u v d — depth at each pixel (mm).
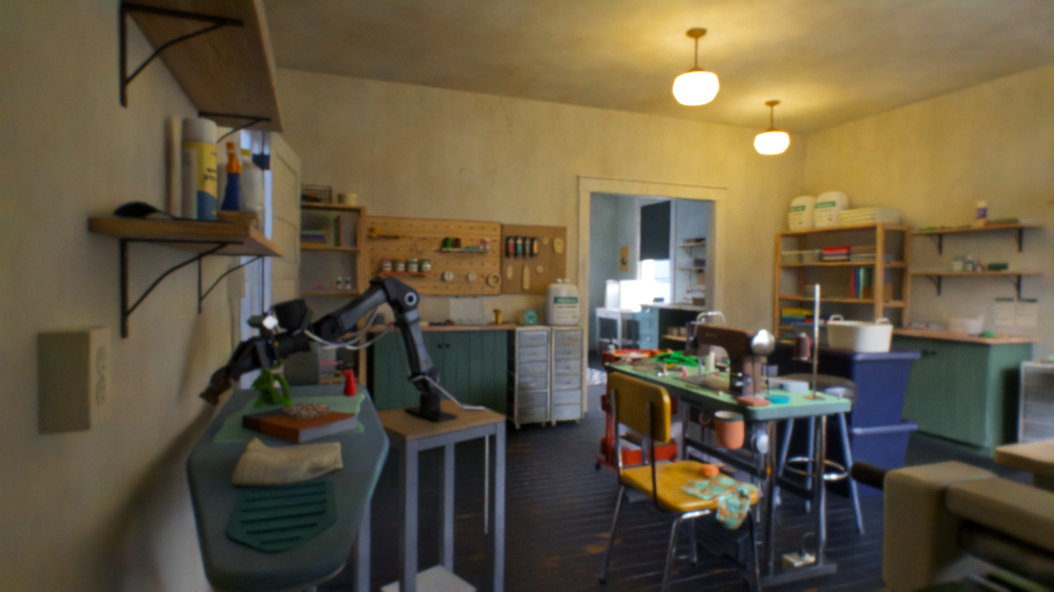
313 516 813
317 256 4498
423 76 4515
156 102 1114
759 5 3286
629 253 9607
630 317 8786
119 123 906
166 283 1194
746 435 2457
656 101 5074
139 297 1011
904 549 623
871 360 3210
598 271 9977
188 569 1411
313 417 1289
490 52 4019
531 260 5093
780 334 6113
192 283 1445
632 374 3005
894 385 3283
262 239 1041
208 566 685
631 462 3448
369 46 3940
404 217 4683
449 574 1888
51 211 674
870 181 5433
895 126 5200
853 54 3975
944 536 606
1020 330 4272
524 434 4520
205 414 1622
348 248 4222
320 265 4508
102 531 840
